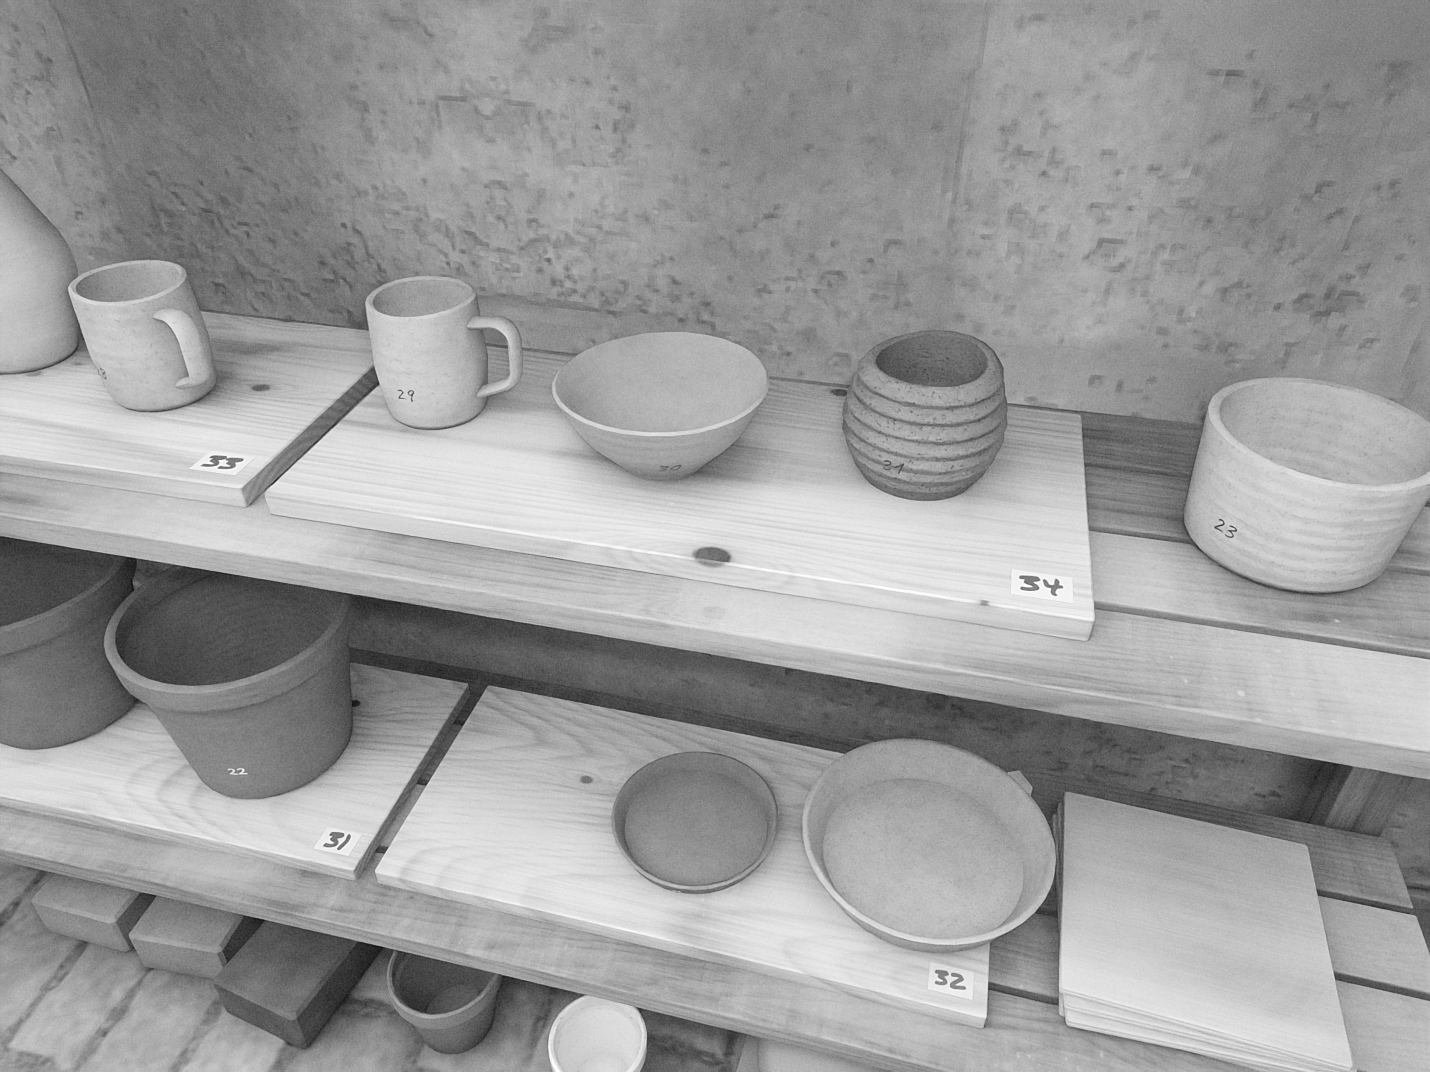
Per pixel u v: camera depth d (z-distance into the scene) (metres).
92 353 0.802
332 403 0.840
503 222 0.964
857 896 0.950
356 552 0.710
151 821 1.031
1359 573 0.658
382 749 1.103
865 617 0.655
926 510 0.717
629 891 0.964
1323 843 1.031
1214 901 0.937
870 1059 0.872
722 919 0.940
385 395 0.800
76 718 1.093
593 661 1.261
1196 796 1.151
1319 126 0.768
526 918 0.962
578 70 0.869
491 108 0.906
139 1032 1.195
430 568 0.696
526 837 1.012
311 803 1.047
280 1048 1.181
